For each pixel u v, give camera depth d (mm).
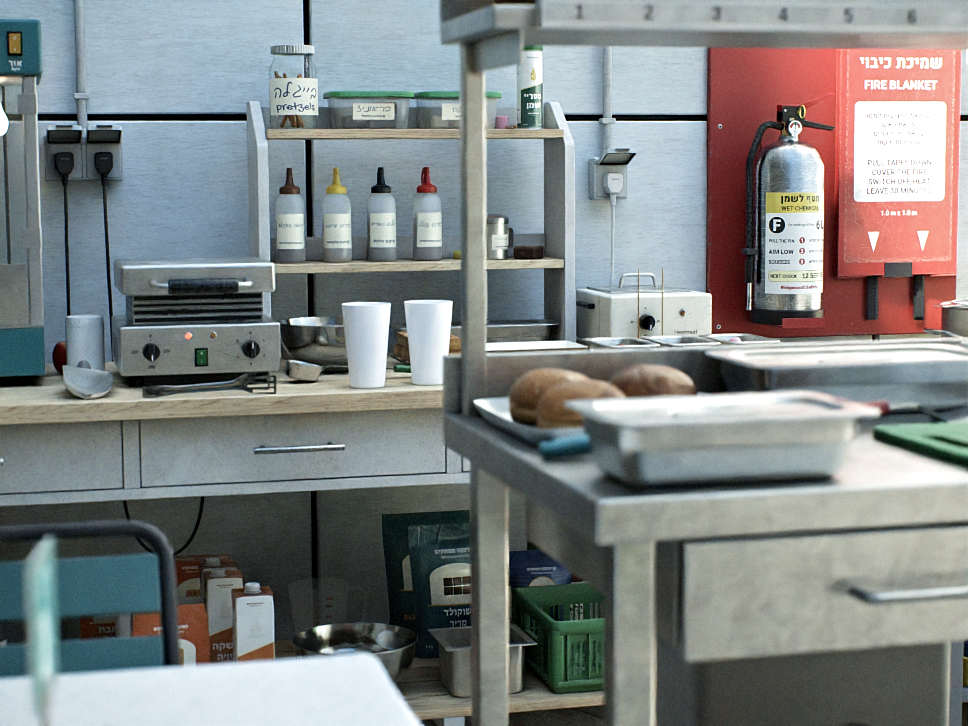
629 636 1642
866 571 1674
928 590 1654
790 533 1663
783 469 1669
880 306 4198
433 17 3891
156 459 3153
